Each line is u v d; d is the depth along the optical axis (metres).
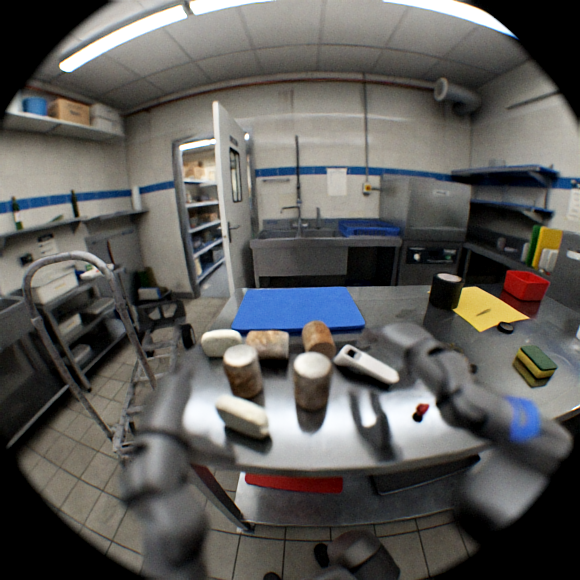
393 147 2.073
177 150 2.235
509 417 0.162
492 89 1.364
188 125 2.100
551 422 0.140
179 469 0.158
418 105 1.852
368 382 0.426
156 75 1.508
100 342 1.610
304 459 0.283
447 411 0.201
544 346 0.410
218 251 4.157
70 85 1.153
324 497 0.625
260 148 2.186
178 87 1.846
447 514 0.586
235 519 0.535
